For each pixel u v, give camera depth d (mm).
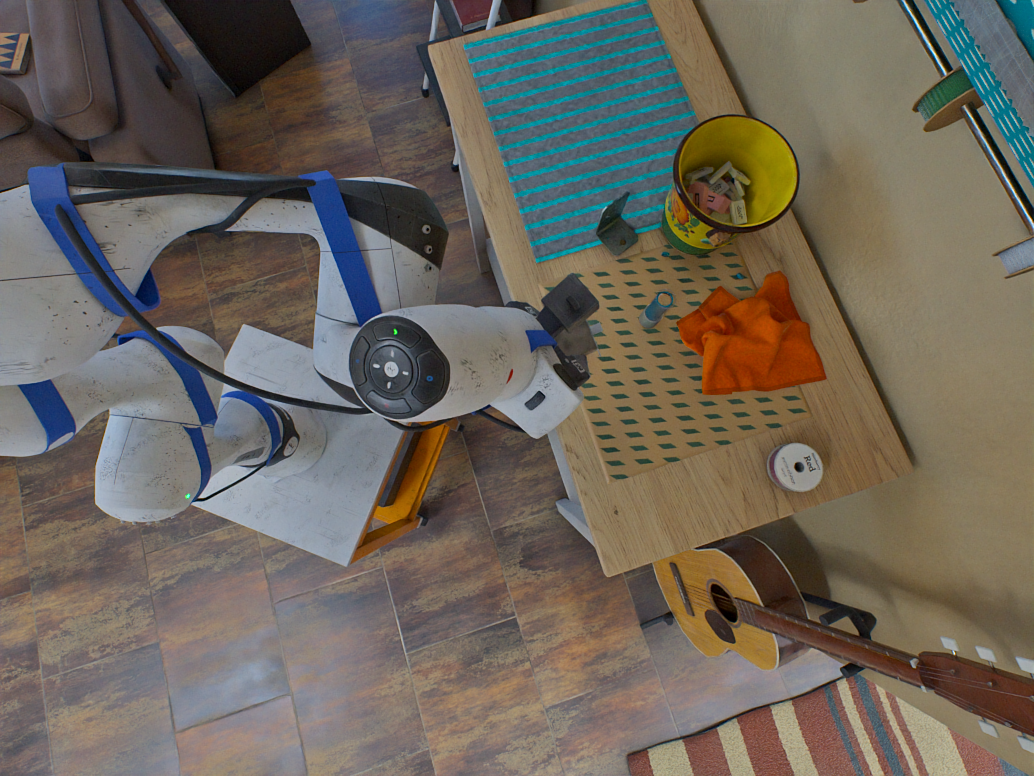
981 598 685
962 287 577
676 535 689
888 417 721
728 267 767
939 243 587
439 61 843
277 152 1824
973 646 725
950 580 728
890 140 607
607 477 705
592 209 783
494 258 1545
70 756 1440
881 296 692
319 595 1523
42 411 429
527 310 526
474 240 1481
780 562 1008
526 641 1495
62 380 447
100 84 1201
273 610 1515
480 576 1532
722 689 1467
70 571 1540
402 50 1908
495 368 323
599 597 1518
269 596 1523
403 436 935
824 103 685
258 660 1488
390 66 1895
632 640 1494
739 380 730
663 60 837
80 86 1165
